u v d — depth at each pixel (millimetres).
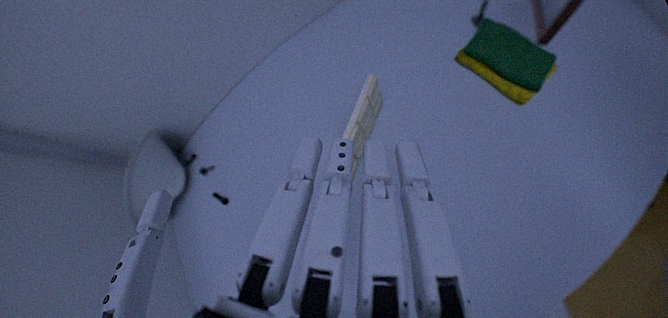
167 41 249
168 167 365
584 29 117
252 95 405
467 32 227
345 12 349
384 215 57
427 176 71
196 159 462
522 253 145
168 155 378
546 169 150
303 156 86
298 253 271
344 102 295
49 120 152
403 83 259
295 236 57
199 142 473
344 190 68
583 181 118
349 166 80
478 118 203
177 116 417
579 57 128
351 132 197
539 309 111
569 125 138
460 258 180
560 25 115
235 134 398
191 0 214
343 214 59
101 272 208
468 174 198
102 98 231
